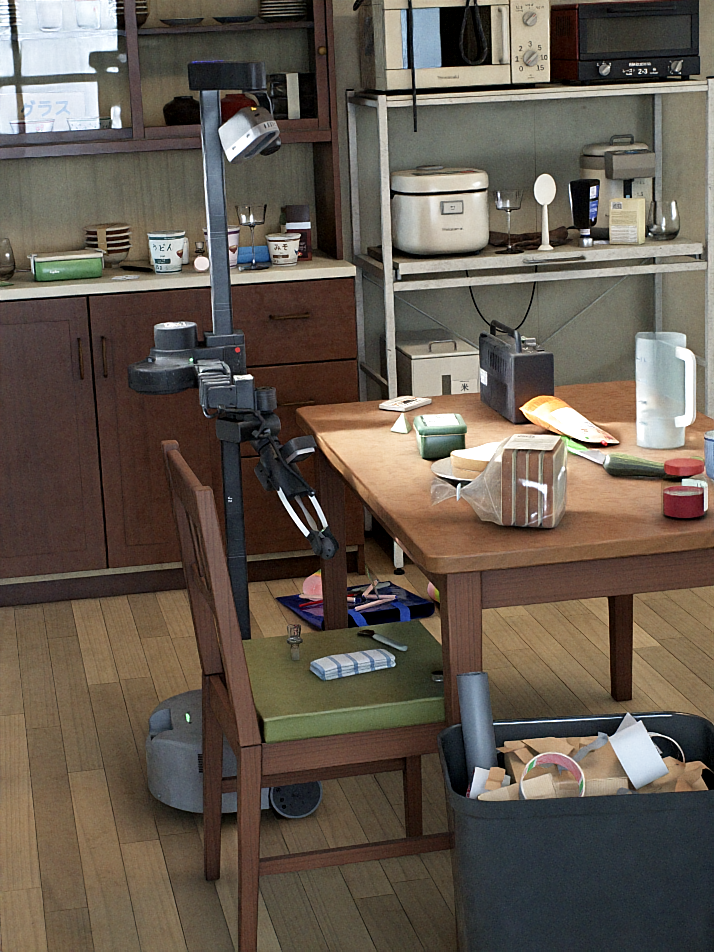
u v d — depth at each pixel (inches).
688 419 132.98
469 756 104.02
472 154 213.56
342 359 202.84
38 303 190.24
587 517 117.64
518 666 173.82
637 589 115.55
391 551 213.10
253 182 208.82
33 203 204.60
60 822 143.83
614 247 201.50
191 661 179.06
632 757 99.42
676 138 217.90
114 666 178.58
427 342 206.85
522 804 95.52
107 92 203.53
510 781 103.17
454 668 113.64
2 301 189.84
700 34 215.70
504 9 192.19
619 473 127.10
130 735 160.95
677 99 216.88
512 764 102.55
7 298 189.33
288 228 200.94
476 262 197.89
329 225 203.45
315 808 142.71
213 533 112.81
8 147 191.63
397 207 199.48
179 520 126.42
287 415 197.97
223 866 135.11
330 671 122.02
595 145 207.90
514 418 144.57
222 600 113.83
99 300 191.39
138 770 153.27
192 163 207.03
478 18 192.33
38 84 201.92
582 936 97.88
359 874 132.91
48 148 192.41
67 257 193.29
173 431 195.87
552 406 140.08
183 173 207.08
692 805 95.88
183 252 202.17
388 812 143.09
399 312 215.99
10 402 191.85
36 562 196.16
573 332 220.68
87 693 171.61
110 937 125.26
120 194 206.23
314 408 154.36
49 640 187.04
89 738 160.67
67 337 191.53
